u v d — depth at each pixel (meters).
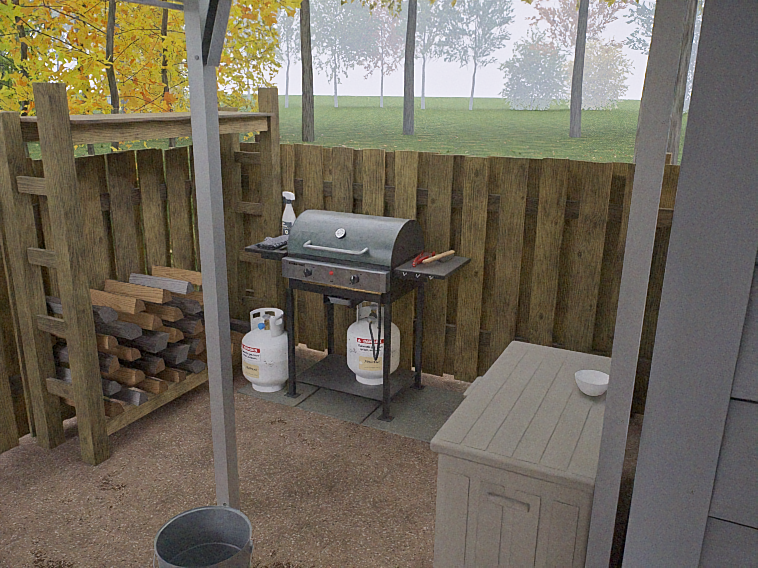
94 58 9.393
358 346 3.559
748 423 0.960
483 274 3.712
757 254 0.892
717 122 0.871
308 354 4.350
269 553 2.472
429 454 3.165
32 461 3.061
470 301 3.730
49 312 3.240
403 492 2.861
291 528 2.616
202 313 3.678
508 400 2.491
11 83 21.329
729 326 0.928
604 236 3.310
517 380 2.667
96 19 11.032
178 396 3.730
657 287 3.306
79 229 2.765
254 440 3.271
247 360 3.702
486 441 2.195
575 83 27.216
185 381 3.546
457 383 3.945
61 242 2.734
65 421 3.433
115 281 3.383
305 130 23.264
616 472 1.825
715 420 0.969
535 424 2.313
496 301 3.658
